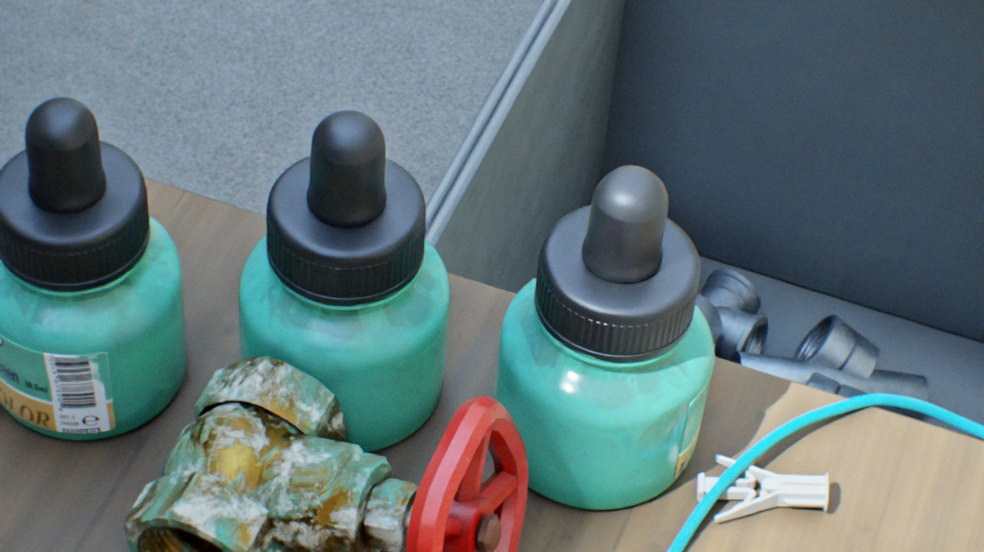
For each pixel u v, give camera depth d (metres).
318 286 0.463
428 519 0.420
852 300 1.210
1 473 0.486
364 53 1.844
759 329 1.169
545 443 0.477
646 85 1.153
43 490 0.483
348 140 0.448
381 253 0.458
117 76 1.802
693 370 0.473
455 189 0.876
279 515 0.449
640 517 0.490
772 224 1.191
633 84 1.156
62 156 0.446
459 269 0.917
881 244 1.172
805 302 1.210
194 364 0.513
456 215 0.878
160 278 0.480
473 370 0.518
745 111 1.140
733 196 1.187
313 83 1.812
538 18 0.958
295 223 0.461
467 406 0.439
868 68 1.089
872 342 1.192
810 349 1.163
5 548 0.471
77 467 0.489
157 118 1.769
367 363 0.472
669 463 0.486
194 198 0.553
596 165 1.187
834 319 1.138
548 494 0.489
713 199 1.194
